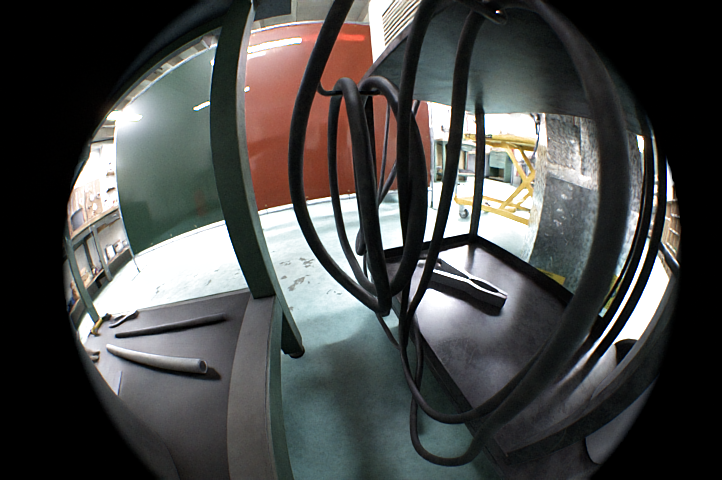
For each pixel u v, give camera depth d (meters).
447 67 0.182
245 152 0.234
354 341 0.476
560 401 0.128
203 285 0.715
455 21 0.069
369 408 0.313
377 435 0.258
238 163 0.215
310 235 0.268
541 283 0.379
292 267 0.835
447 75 0.211
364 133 0.174
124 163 0.425
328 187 1.285
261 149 1.007
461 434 0.233
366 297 0.280
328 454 0.219
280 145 1.042
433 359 0.246
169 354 0.168
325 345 0.465
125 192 0.546
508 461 0.087
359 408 0.313
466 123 3.304
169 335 0.203
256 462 0.084
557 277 0.447
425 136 1.313
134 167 0.527
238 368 0.185
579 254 0.367
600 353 0.144
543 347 0.060
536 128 0.410
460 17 0.060
